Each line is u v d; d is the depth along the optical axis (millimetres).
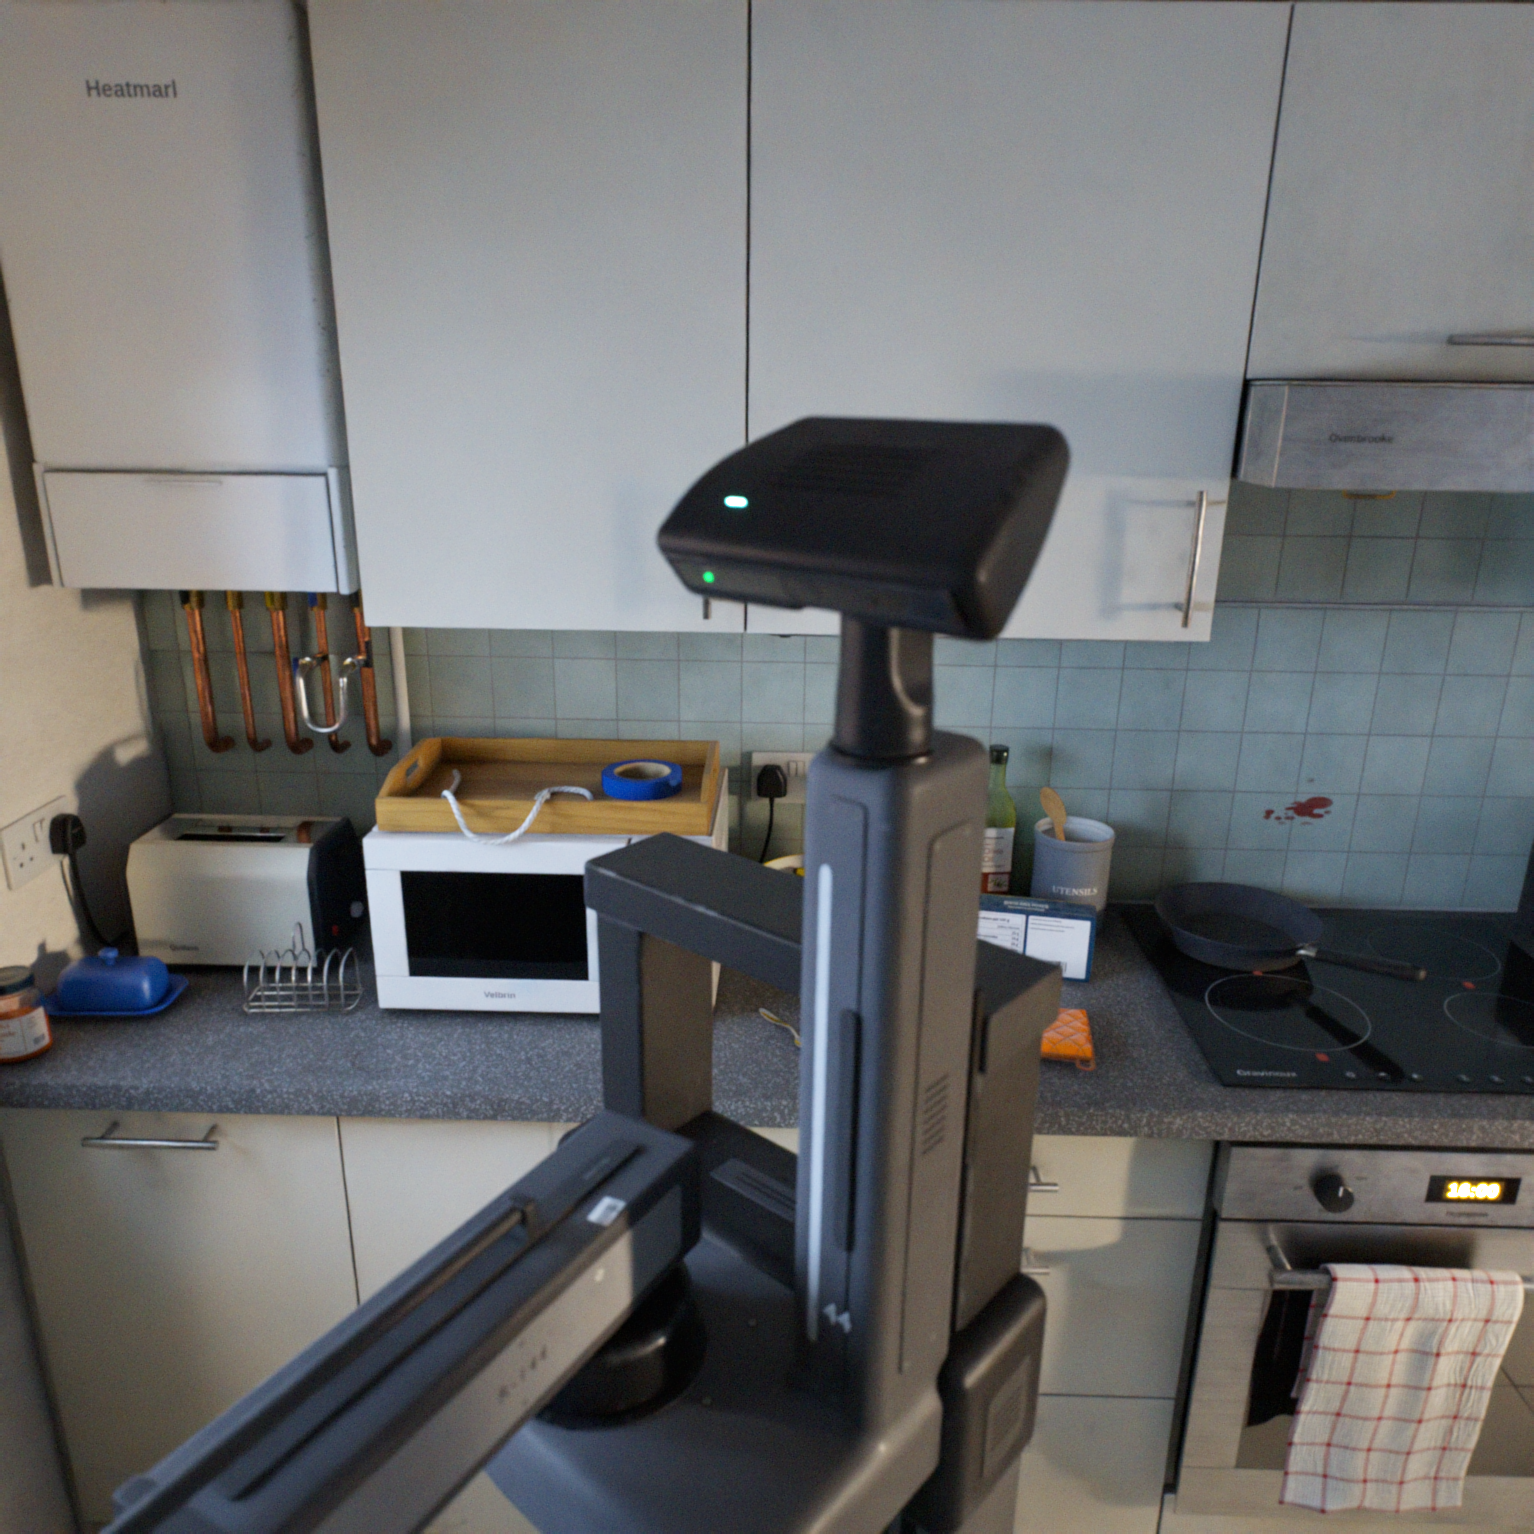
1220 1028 1609
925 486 613
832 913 742
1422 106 1352
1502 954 1832
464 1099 1453
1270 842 1972
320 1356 668
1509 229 1388
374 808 1993
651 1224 861
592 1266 803
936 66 1352
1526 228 1387
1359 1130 1434
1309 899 2001
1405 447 1342
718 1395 876
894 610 607
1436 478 1351
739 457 705
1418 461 1346
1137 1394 1616
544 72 1363
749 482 679
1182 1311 1572
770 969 963
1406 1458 1494
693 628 1558
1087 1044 1530
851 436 687
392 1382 688
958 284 1422
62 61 1408
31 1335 1658
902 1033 747
